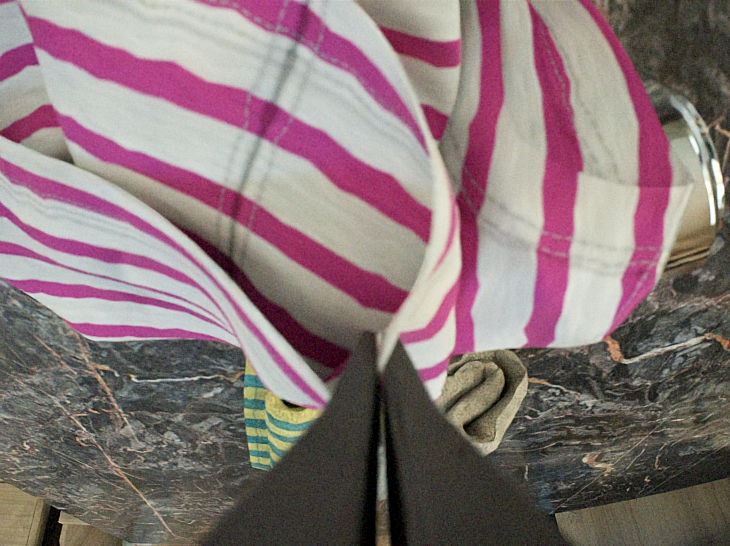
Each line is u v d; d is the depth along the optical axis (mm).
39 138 137
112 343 247
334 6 89
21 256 174
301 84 102
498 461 426
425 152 95
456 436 59
